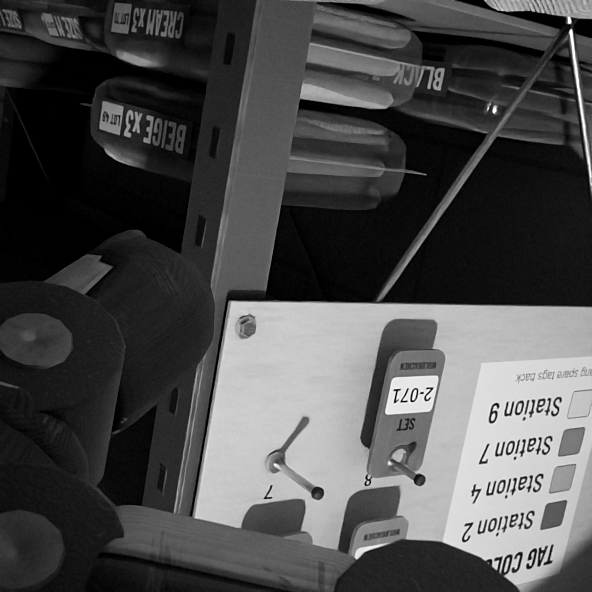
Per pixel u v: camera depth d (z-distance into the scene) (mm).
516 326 682
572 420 752
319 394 593
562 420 745
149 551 93
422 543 101
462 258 1063
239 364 551
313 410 594
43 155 1970
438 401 657
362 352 604
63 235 1632
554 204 964
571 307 712
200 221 543
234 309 539
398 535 637
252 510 589
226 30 525
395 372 592
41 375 124
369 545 624
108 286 140
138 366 137
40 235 1598
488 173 1034
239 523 586
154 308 141
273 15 509
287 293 1325
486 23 631
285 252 1330
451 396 663
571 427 754
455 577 99
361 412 618
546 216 972
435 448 669
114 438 822
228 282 541
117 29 719
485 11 598
